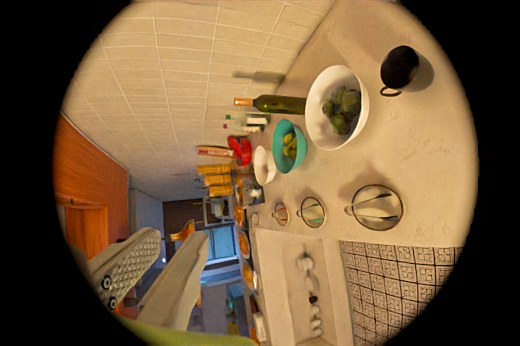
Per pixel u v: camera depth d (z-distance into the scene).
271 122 1.133
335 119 0.520
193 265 0.083
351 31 0.523
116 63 0.663
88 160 1.157
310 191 0.794
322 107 0.583
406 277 1.203
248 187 1.423
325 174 0.697
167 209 5.610
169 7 0.506
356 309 1.651
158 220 4.779
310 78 0.743
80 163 1.047
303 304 1.902
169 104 1.018
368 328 1.488
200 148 1.676
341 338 1.576
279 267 1.574
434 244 0.352
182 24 0.579
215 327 3.930
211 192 2.299
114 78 0.738
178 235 1.665
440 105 0.330
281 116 1.005
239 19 0.602
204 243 0.111
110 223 1.436
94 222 1.558
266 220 1.314
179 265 0.081
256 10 0.577
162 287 0.065
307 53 0.746
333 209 0.666
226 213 3.359
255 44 0.723
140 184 2.864
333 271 1.736
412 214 0.403
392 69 0.364
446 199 0.332
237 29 0.641
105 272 0.068
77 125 0.993
